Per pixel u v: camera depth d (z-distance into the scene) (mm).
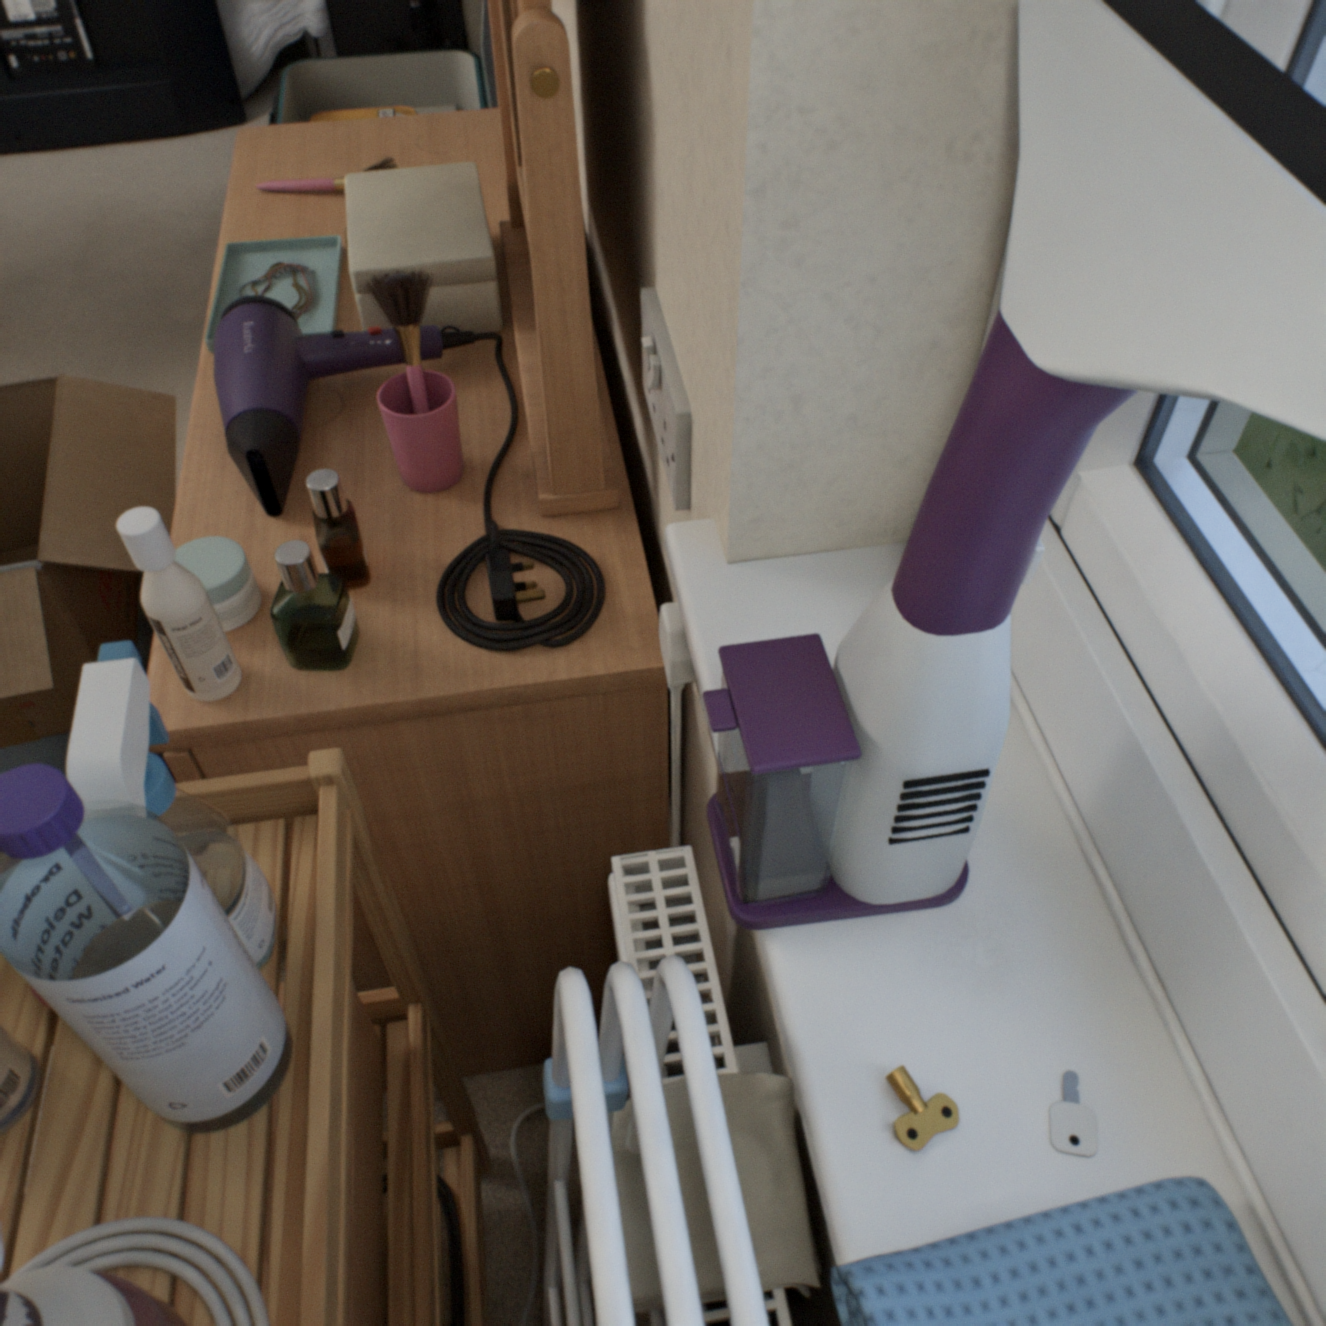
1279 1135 421
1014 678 601
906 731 429
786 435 605
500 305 1170
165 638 817
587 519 1002
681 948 726
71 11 2856
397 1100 973
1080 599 537
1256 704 441
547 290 842
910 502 656
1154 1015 489
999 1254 415
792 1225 610
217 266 1276
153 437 1221
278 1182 618
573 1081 424
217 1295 578
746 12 455
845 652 456
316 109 2022
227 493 1027
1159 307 303
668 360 760
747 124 478
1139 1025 486
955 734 430
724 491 645
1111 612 528
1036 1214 430
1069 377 321
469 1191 1209
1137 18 358
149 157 3007
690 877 759
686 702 956
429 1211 896
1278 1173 425
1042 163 354
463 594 935
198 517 1006
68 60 2915
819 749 433
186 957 523
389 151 1449
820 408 595
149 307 2550
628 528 995
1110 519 521
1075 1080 469
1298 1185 414
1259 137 308
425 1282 856
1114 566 520
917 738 430
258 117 3156
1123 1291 407
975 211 525
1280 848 426
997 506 366
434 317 1162
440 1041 1067
